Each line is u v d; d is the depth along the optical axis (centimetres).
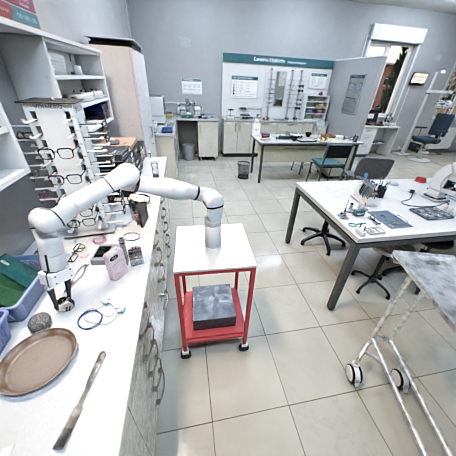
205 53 484.7
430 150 719.9
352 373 146.4
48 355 74.7
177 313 188.3
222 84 517.9
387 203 205.6
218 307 156.6
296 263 247.3
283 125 555.5
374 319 192.2
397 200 212.1
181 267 116.8
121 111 235.4
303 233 297.7
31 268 101.2
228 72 507.9
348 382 150.4
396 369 149.5
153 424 110.4
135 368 85.7
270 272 233.8
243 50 494.2
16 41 109.1
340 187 232.8
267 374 152.2
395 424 132.7
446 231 169.2
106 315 88.6
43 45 111.5
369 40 525.6
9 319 82.7
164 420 129.4
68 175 104.6
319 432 128.1
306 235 293.9
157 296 147.8
